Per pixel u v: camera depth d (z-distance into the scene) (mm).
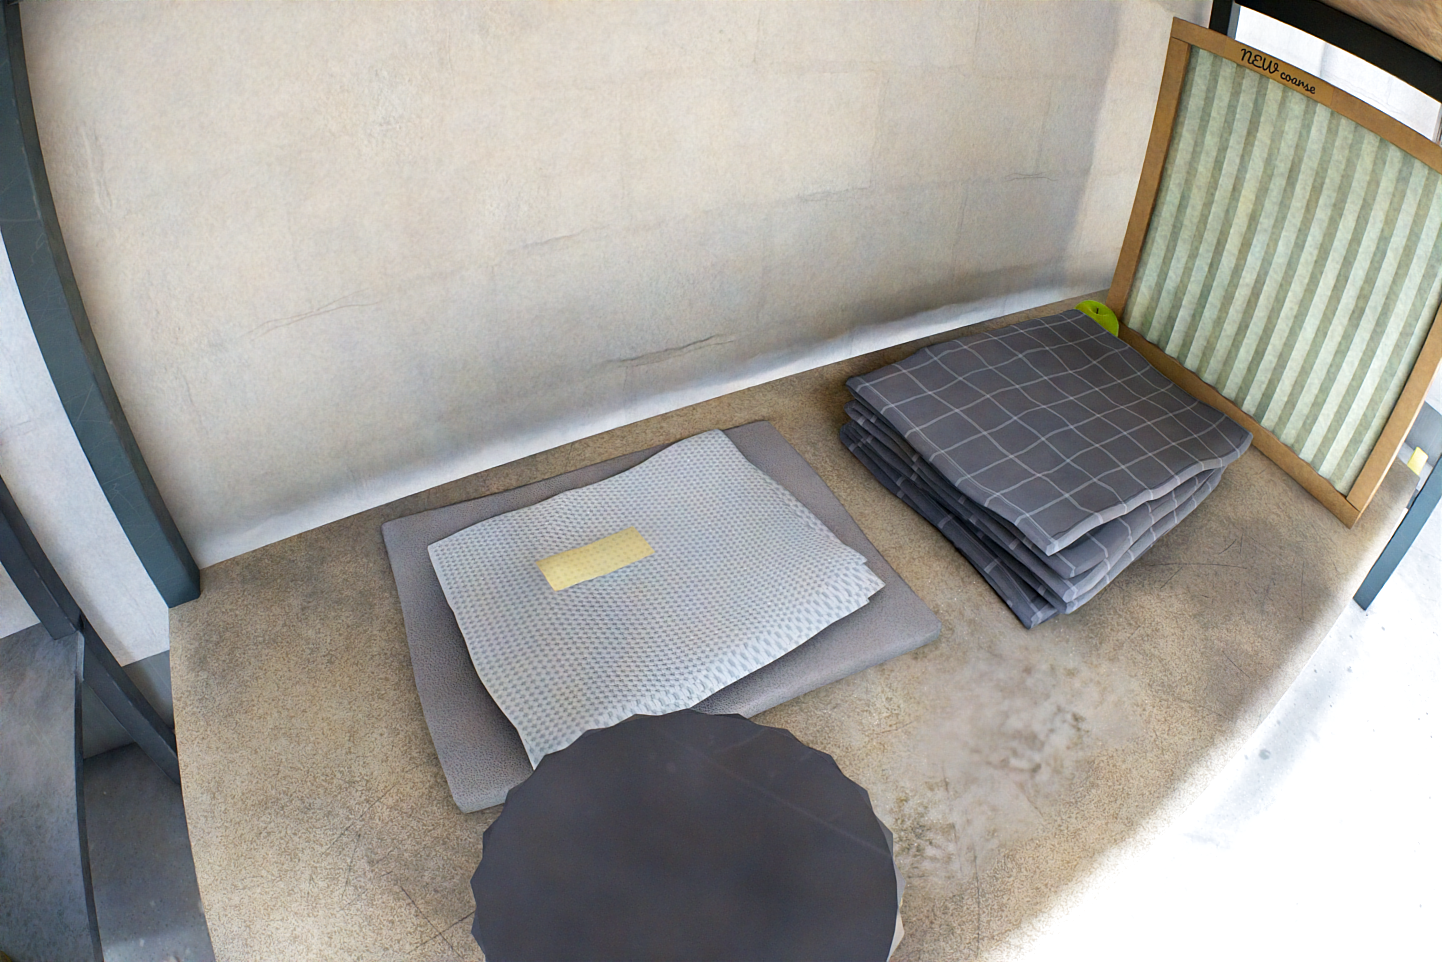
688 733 183
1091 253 1131
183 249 490
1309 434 770
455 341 688
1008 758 535
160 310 505
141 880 591
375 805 483
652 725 185
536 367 754
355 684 558
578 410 814
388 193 568
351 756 510
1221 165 765
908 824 496
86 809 634
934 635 614
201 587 614
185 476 602
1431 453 1279
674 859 159
